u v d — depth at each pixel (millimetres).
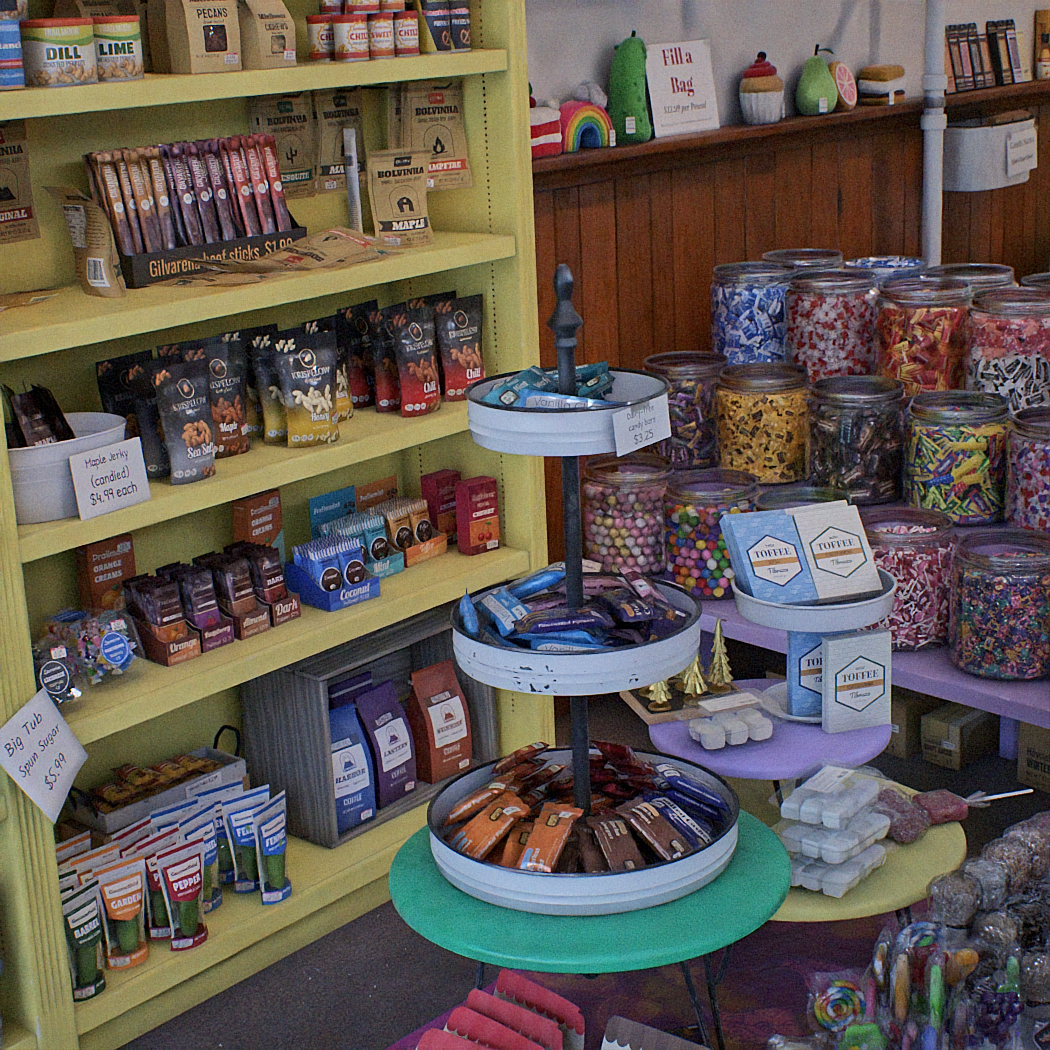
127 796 3562
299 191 3731
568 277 2235
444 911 2290
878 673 2716
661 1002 2592
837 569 2786
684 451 4608
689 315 4923
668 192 4778
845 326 4495
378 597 3716
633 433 2192
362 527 3834
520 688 2244
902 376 4346
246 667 3408
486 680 2274
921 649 3934
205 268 3423
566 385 2269
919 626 3925
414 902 2315
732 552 2797
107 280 3217
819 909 2454
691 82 4789
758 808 2746
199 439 3291
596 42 4513
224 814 3580
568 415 2168
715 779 2501
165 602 3393
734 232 5024
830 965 2669
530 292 3849
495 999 2213
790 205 5206
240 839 3596
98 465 3112
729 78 4944
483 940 2217
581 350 4602
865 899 2467
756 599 2704
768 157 5093
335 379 3543
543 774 2503
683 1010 2571
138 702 3230
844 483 4240
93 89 2980
